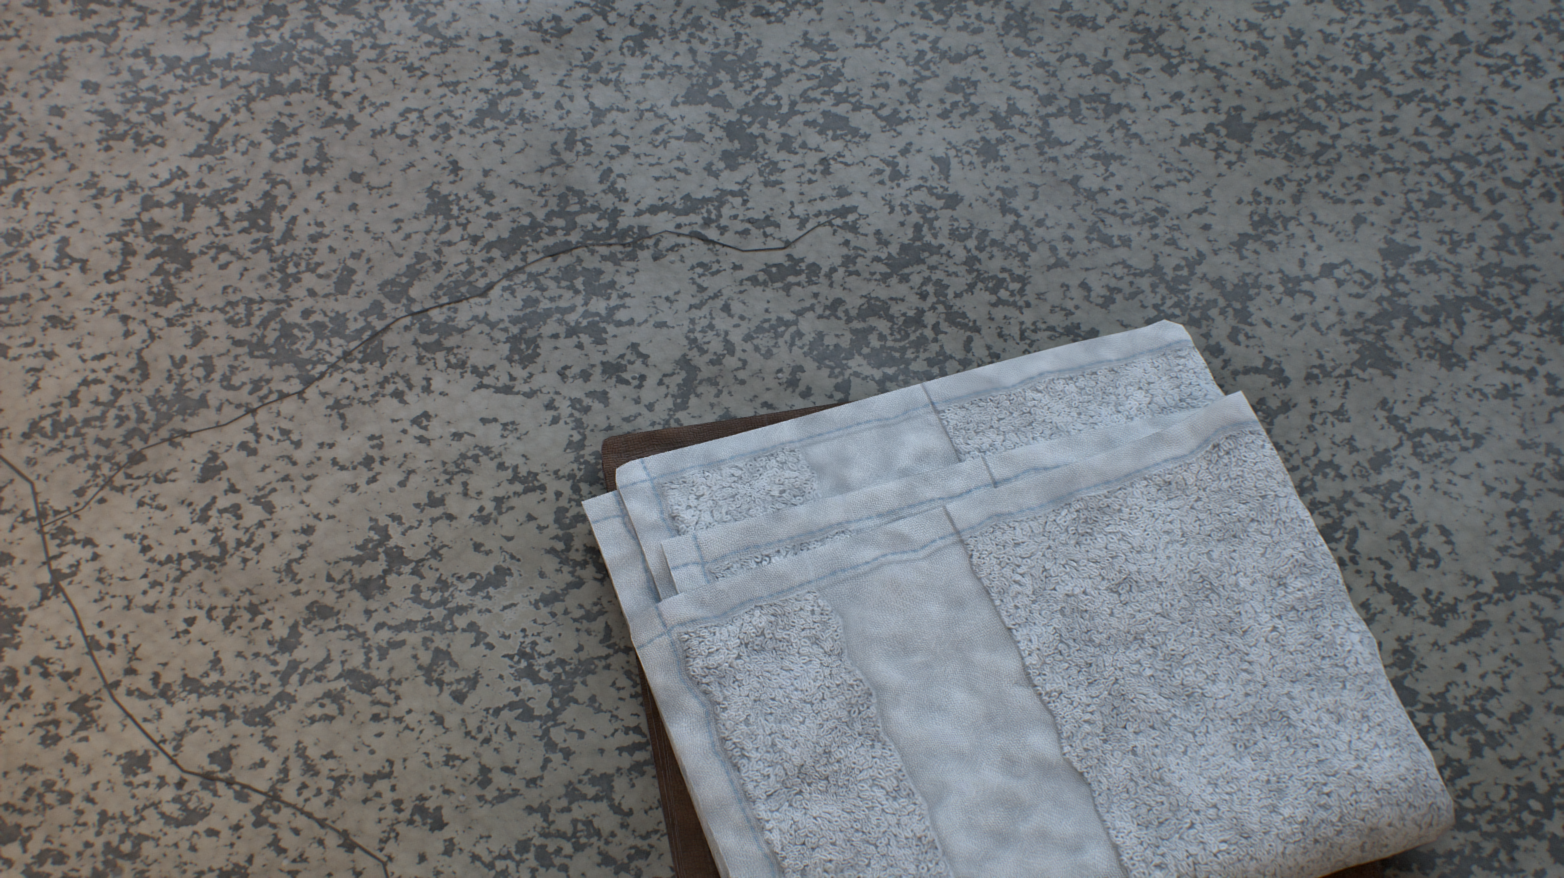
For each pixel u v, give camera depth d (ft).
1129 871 2.252
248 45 2.860
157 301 2.677
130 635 2.471
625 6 2.894
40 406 2.608
